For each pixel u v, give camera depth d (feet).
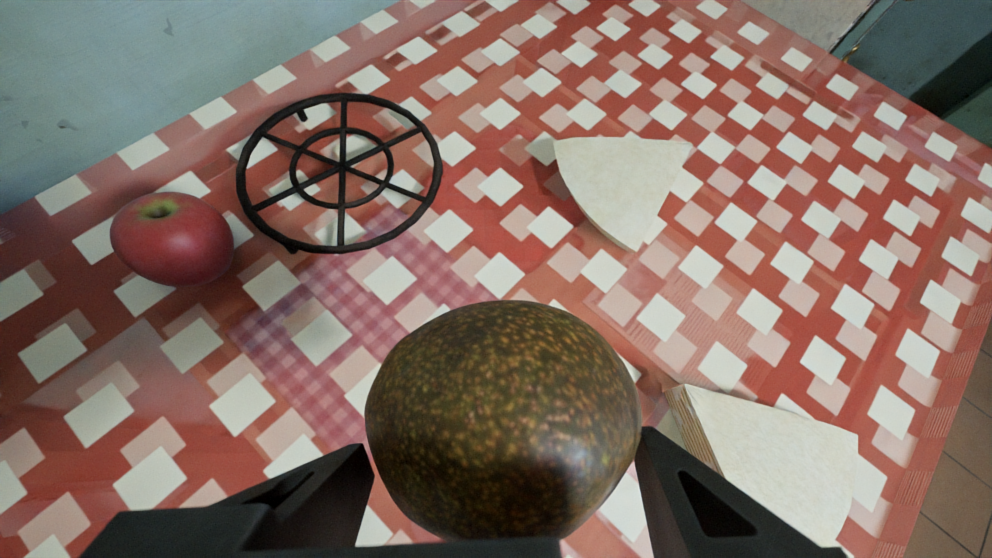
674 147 1.228
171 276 0.917
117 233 0.861
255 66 1.389
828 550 0.277
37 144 1.094
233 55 1.314
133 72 1.147
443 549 0.220
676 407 1.004
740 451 0.897
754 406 0.940
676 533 0.305
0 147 1.043
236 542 0.233
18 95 1.005
